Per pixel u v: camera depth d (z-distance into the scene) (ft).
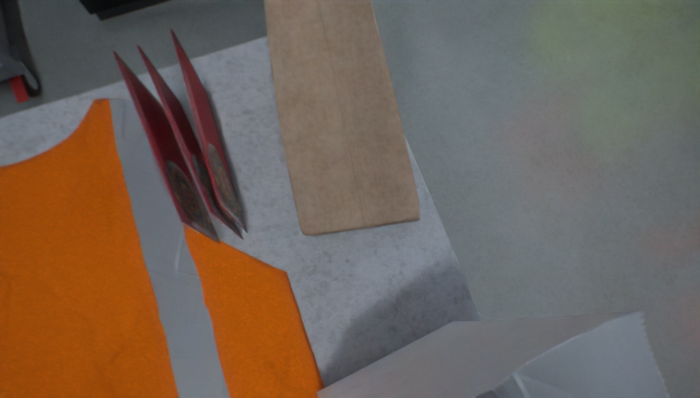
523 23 4.792
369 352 1.465
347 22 1.475
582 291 4.041
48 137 1.659
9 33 4.722
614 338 0.671
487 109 4.516
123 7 4.699
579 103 4.542
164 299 1.489
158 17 4.784
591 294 4.034
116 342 1.453
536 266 4.099
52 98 4.521
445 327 1.446
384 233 1.571
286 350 1.453
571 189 4.297
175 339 1.456
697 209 4.253
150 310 1.480
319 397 1.301
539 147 4.410
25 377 1.423
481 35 4.747
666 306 4.011
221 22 4.770
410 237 1.568
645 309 4.002
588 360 0.756
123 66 1.365
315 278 1.528
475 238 4.164
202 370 1.432
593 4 4.863
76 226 1.550
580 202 4.263
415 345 1.333
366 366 1.435
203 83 1.722
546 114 4.506
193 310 1.481
